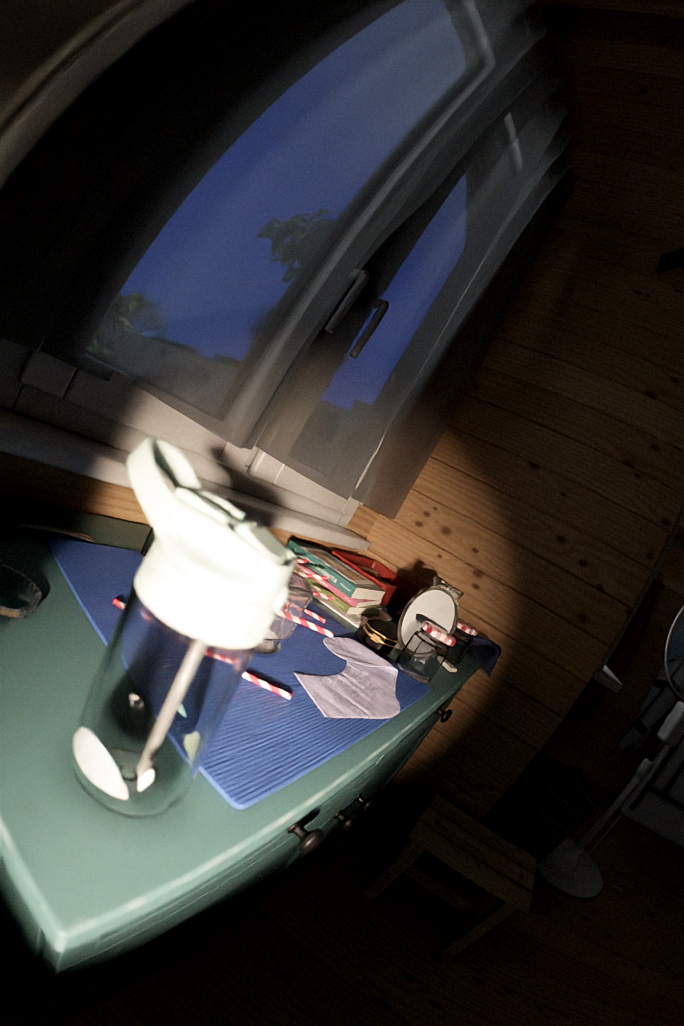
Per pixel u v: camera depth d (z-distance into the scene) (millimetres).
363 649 586
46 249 261
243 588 158
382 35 332
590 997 487
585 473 1054
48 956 125
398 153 500
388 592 963
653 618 2054
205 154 346
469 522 1188
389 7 309
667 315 979
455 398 1037
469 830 819
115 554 461
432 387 1027
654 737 1890
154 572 158
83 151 224
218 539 163
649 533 945
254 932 543
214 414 523
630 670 2060
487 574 1141
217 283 494
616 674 1994
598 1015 421
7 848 109
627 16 454
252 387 511
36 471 460
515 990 522
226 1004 361
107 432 494
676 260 935
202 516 162
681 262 941
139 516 637
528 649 1046
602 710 2087
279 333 507
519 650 1056
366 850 920
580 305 1124
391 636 643
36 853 115
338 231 506
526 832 990
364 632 656
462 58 442
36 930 124
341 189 502
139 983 333
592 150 937
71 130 262
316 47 319
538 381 1156
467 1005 470
